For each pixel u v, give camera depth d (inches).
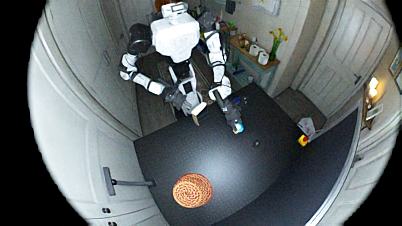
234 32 75.20
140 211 16.35
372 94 16.79
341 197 7.17
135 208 15.78
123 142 33.61
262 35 58.14
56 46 9.19
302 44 47.12
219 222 14.81
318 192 7.14
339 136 13.81
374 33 16.87
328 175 8.40
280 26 45.91
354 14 24.26
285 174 21.84
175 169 24.85
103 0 49.48
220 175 24.36
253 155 27.70
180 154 27.77
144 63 100.31
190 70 37.87
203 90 79.31
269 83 65.92
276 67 56.63
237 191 21.30
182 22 22.90
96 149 17.49
